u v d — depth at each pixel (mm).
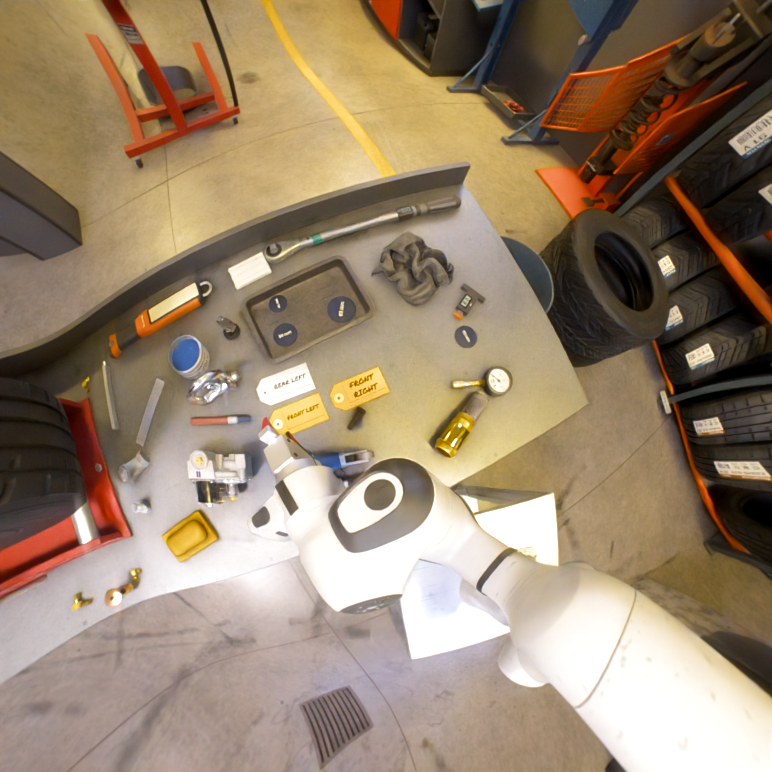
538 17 1871
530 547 862
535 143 2209
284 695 1276
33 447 344
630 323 1237
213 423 713
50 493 344
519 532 876
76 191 1722
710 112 1321
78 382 688
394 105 2138
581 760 1372
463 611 813
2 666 559
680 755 171
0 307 1506
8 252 1560
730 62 1202
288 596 1427
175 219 1750
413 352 806
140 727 1196
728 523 1530
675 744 172
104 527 615
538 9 1861
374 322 810
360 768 1249
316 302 801
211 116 1780
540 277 1384
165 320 726
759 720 175
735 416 1289
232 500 661
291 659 1335
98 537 538
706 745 170
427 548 384
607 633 198
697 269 1336
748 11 1198
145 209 1746
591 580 242
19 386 356
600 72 1216
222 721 1223
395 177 812
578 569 268
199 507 681
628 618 204
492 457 777
